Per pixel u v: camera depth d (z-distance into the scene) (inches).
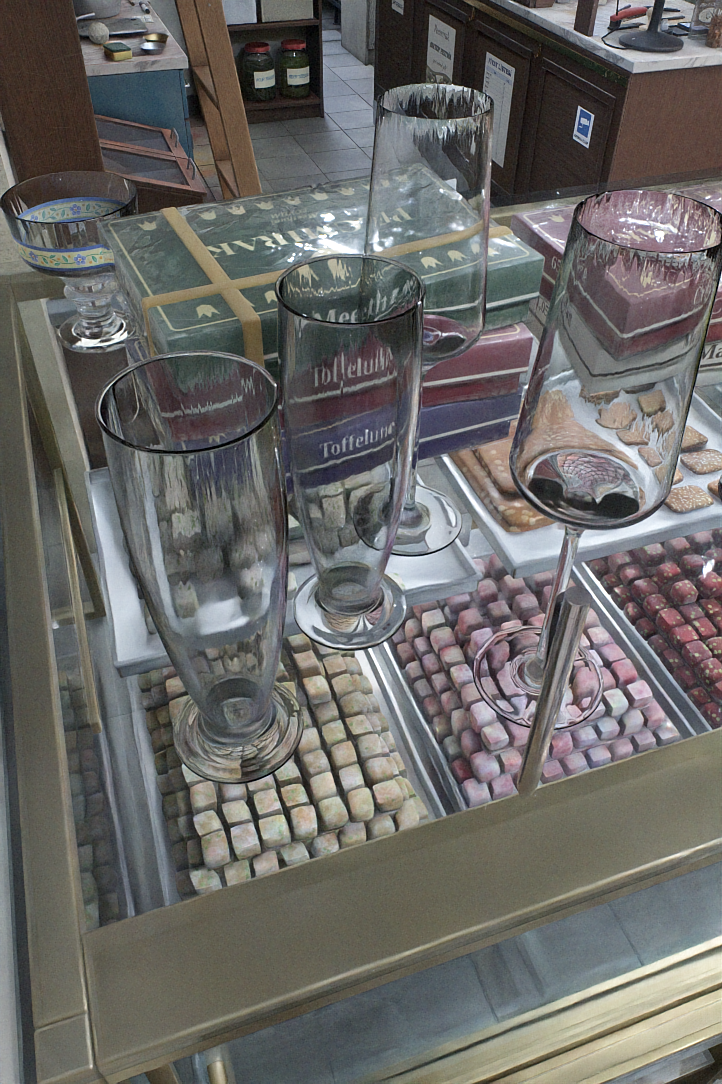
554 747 36.46
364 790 33.74
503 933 15.23
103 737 38.82
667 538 33.66
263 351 18.89
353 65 228.04
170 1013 13.66
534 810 16.28
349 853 15.63
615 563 44.82
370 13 219.18
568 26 118.09
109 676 43.19
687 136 115.69
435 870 15.41
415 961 14.69
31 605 19.97
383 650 42.04
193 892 32.97
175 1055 13.88
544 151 129.34
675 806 16.37
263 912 14.84
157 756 37.05
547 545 33.33
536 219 26.50
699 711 40.09
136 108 114.74
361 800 33.42
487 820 16.13
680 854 15.68
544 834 15.93
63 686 28.94
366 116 198.06
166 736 36.72
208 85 84.80
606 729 37.08
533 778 15.25
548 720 14.01
